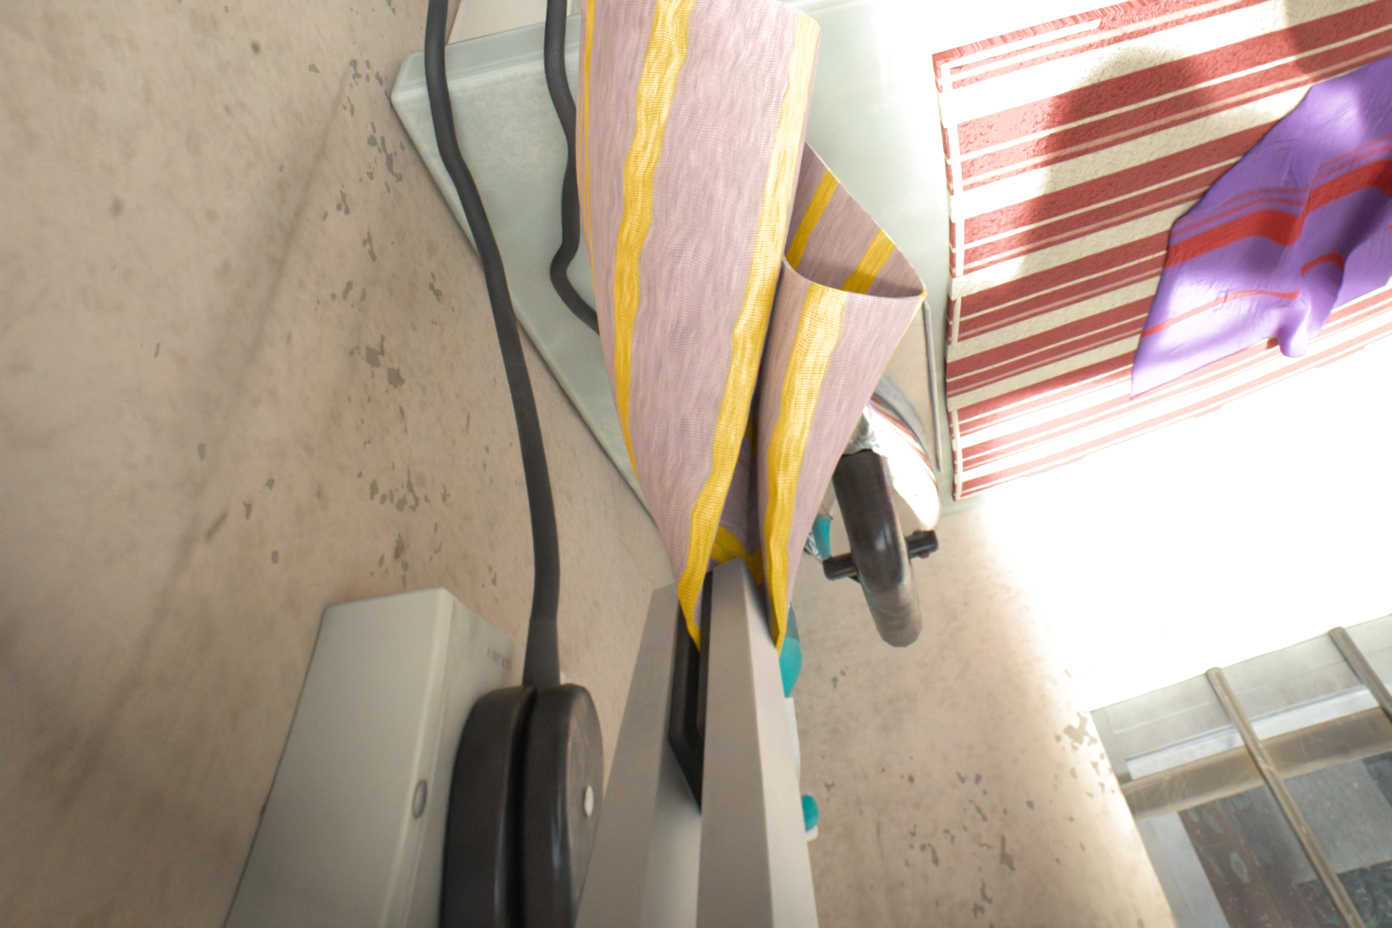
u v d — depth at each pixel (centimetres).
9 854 10.8
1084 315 47.1
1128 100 37.0
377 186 28.5
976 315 44.5
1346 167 44.7
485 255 30.3
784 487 10.8
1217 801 51.0
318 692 16.3
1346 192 46.3
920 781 48.2
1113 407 56.1
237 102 20.8
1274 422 64.3
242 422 17.2
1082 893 43.1
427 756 15.3
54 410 12.5
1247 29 36.1
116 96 15.9
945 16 33.0
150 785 12.8
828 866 45.5
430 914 14.4
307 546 18.0
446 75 31.1
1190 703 50.5
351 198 26.3
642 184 13.0
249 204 20.1
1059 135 37.3
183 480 14.9
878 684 53.5
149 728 12.9
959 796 47.2
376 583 20.4
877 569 36.0
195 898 13.2
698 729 7.9
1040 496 64.0
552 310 38.8
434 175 33.0
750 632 9.1
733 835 6.3
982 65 34.0
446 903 14.6
